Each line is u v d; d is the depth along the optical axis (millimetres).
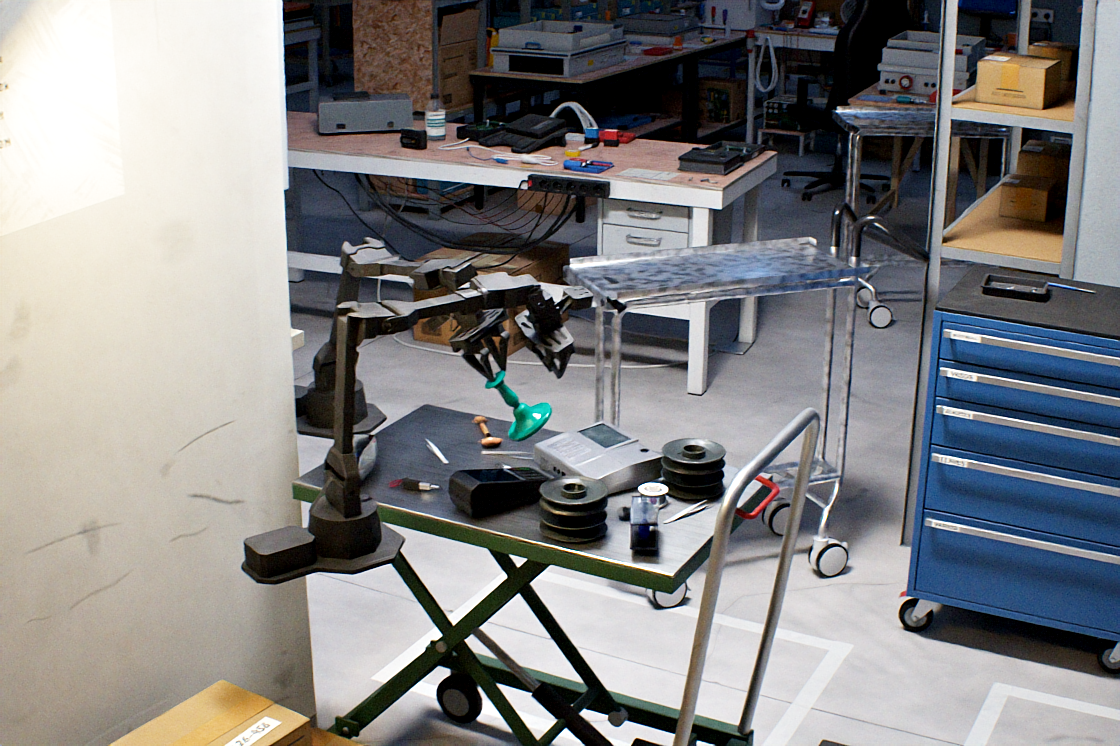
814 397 5730
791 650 3930
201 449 2934
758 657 3138
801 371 6010
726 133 10894
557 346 2763
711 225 5549
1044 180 4576
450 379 5904
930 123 6248
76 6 2425
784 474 4444
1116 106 3784
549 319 2787
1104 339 3468
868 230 4358
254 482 3107
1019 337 3573
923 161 10063
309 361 6100
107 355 2650
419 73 8091
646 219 5666
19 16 2315
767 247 4287
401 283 7166
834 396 5741
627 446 3022
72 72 2447
